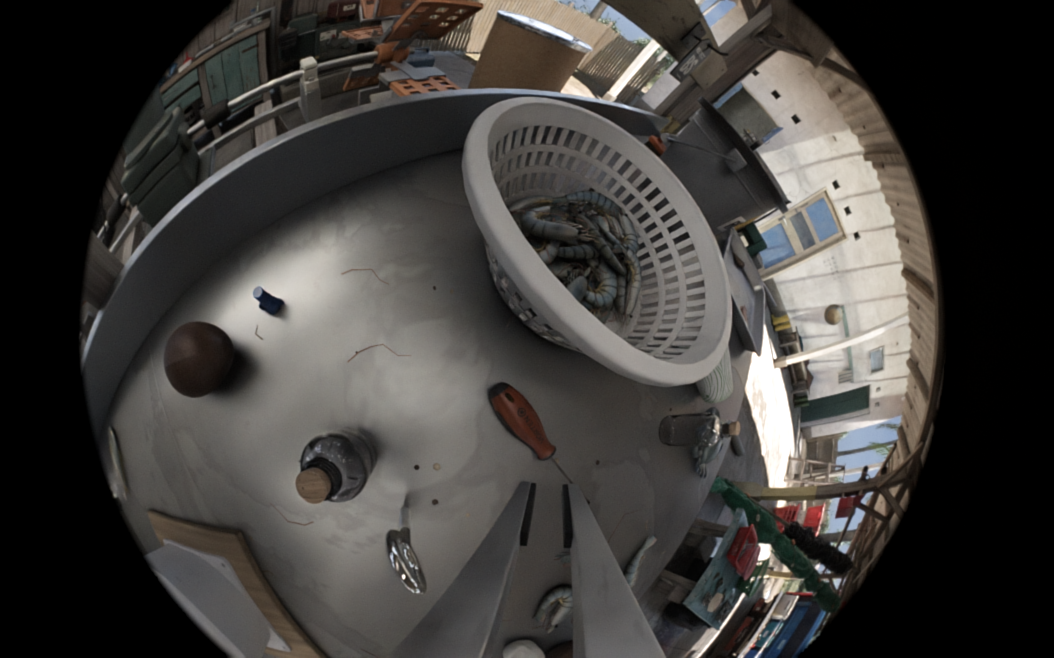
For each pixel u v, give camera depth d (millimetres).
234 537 79
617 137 233
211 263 133
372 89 491
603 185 287
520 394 206
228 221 124
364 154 195
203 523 68
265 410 141
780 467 2322
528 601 166
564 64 888
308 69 267
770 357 2688
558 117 205
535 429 197
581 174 278
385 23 306
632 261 251
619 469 243
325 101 1132
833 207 1474
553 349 252
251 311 152
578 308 121
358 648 84
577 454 231
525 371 234
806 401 2851
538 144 227
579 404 246
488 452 202
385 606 122
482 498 188
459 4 220
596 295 244
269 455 132
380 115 165
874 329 1003
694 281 247
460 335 221
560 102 193
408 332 205
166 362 68
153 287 70
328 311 183
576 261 258
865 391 1783
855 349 1775
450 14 259
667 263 279
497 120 149
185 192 203
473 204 125
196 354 88
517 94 236
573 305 121
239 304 148
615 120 417
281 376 154
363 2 206
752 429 1964
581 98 304
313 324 175
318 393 164
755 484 1357
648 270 299
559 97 276
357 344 186
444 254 236
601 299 244
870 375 1456
